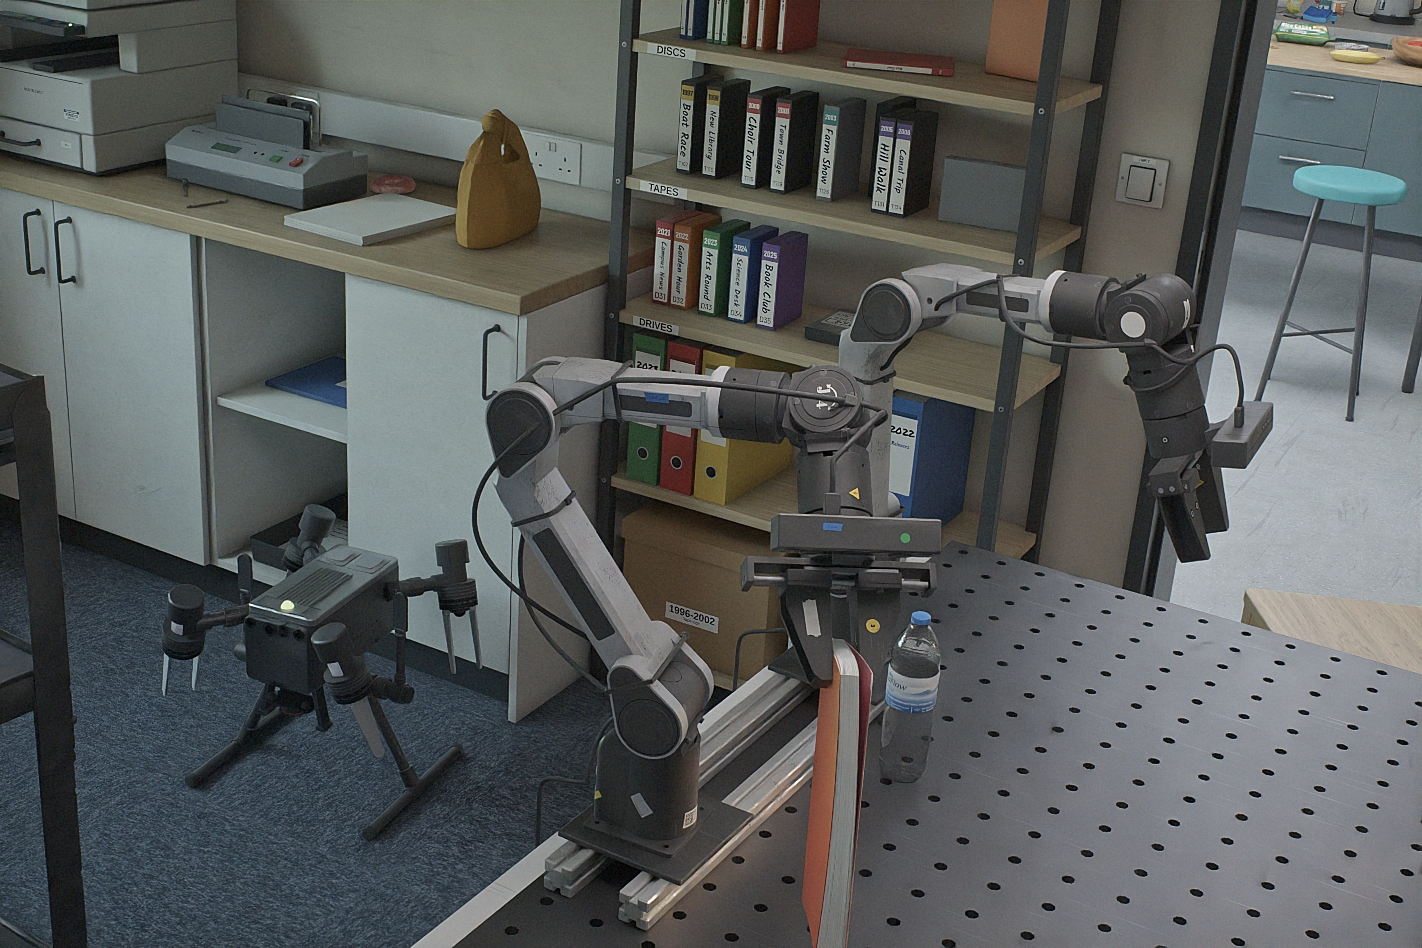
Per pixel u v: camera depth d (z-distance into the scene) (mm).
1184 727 1911
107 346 3788
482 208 3408
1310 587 4359
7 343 3950
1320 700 1987
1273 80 7465
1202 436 1601
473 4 3734
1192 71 3038
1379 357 6164
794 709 1892
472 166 3397
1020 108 2885
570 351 3362
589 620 1531
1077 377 3307
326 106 3968
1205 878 1651
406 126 3872
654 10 3523
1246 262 7261
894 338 1727
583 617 1532
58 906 2374
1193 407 1594
